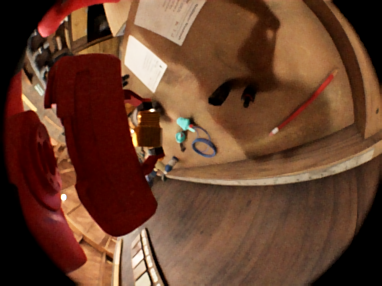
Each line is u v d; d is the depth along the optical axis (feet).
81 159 0.178
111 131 0.270
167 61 0.604
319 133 0.356
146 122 0.424
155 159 0.432
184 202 1.530
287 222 0.363
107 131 0.258
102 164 0.235
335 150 0.229
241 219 0.669
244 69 0.430
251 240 0.446
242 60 0.402
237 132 0.744
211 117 0.778
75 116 0.177
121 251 1.186
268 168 0.616
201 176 1.294
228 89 0.474
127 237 1.705
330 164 0.232
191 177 1.489
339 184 0.186
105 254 2.544
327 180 0.291
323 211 0.196
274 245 0.296
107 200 0.216
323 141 0.329
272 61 0.326
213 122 0.803
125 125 0.314
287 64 0.291
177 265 0.535
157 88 0.844
